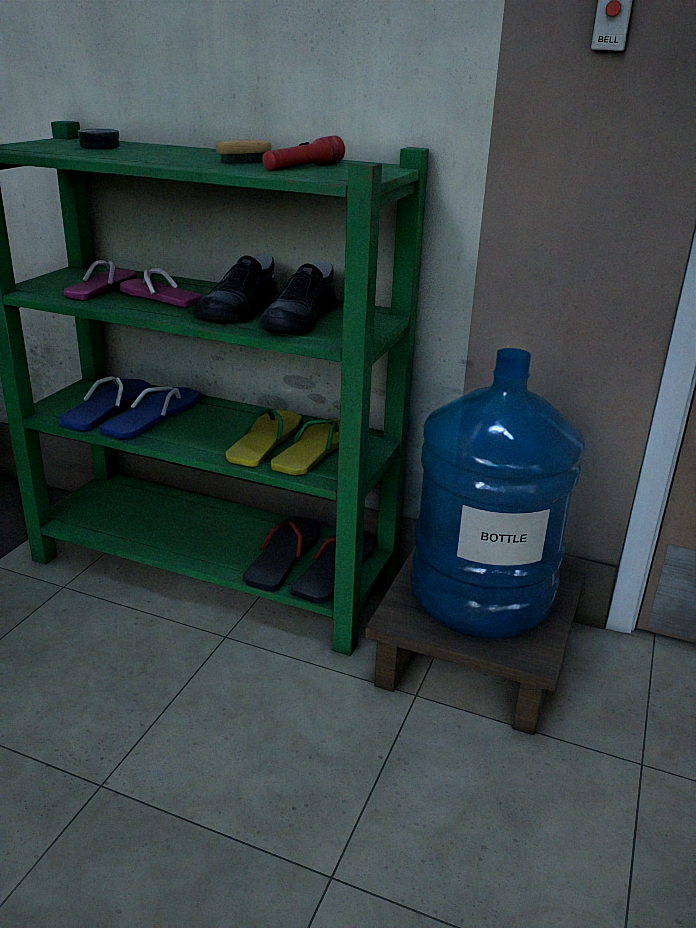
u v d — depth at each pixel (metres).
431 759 1.356
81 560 1.838
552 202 1.375
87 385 1.826
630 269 1.371
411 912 1.114
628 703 1.487
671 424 1.455
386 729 1.412
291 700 1.467
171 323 1.415
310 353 1.331
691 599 1.596
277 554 1.681
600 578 1.628
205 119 1.551
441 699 1.482
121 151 1.465
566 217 1.376
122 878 1.145
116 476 1.989
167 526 1.792
